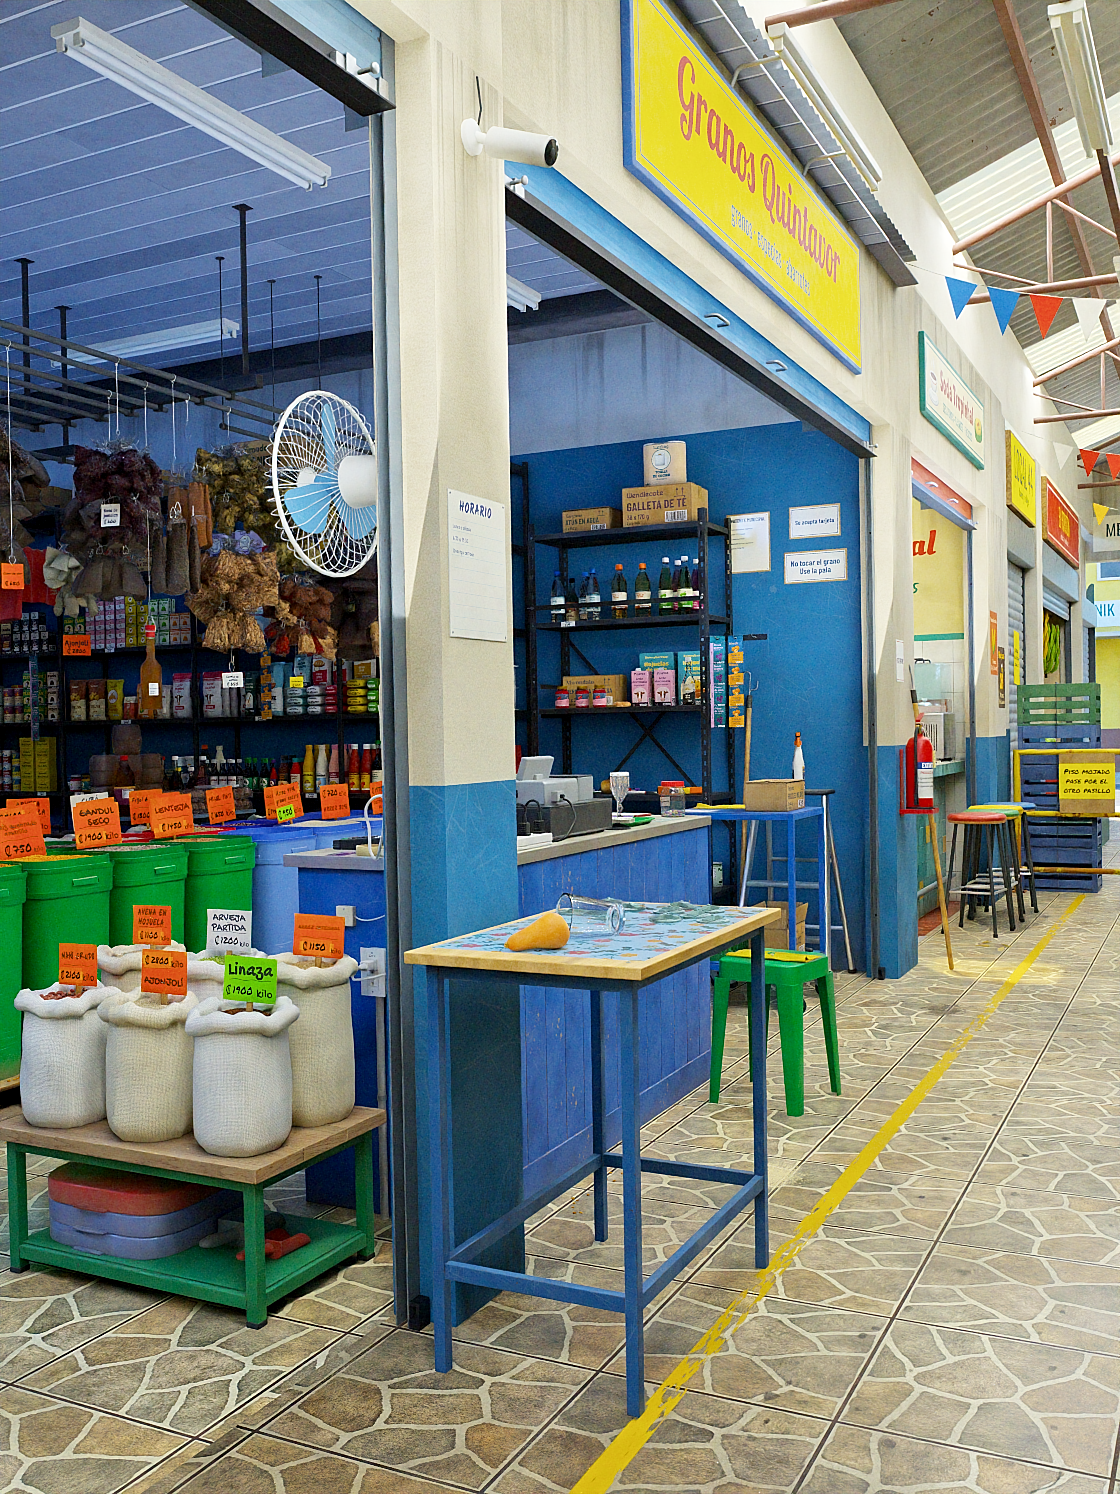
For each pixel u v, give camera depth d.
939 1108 4.219
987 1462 2.191
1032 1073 4.612
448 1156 2.732
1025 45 6.501
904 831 6.495
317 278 6.181
